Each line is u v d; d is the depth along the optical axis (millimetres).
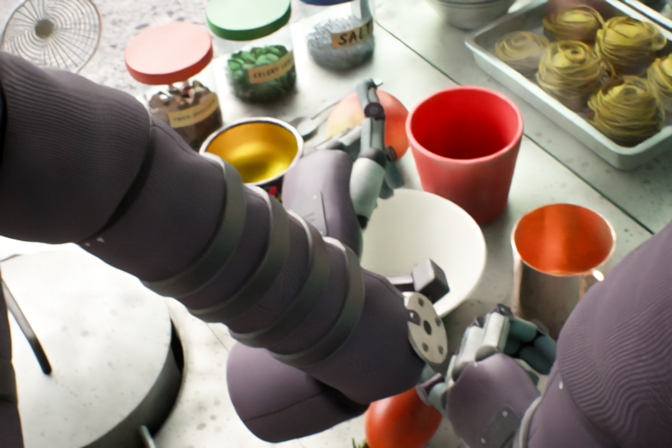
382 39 1276
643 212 1032
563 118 1110
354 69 1241
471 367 692
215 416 921
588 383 357
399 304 666
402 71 1228
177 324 995
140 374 900
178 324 994
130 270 549
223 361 962
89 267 990
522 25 1235
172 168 528
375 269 1002
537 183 1076
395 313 657
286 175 860
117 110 506
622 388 336
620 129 1065
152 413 921
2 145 461
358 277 635
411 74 1223
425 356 667
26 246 1095
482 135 1063
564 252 975
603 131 1084
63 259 1004
